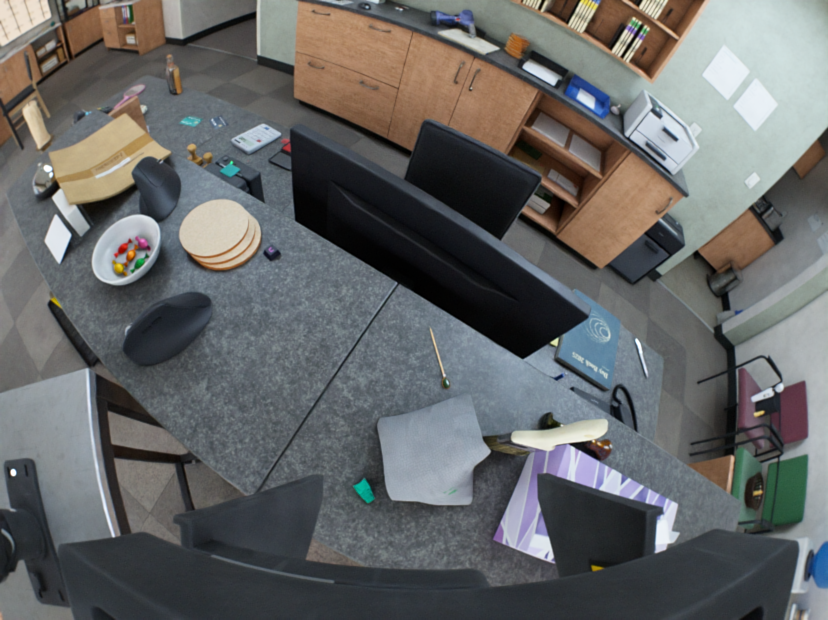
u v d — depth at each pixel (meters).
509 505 0.343
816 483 0.744
